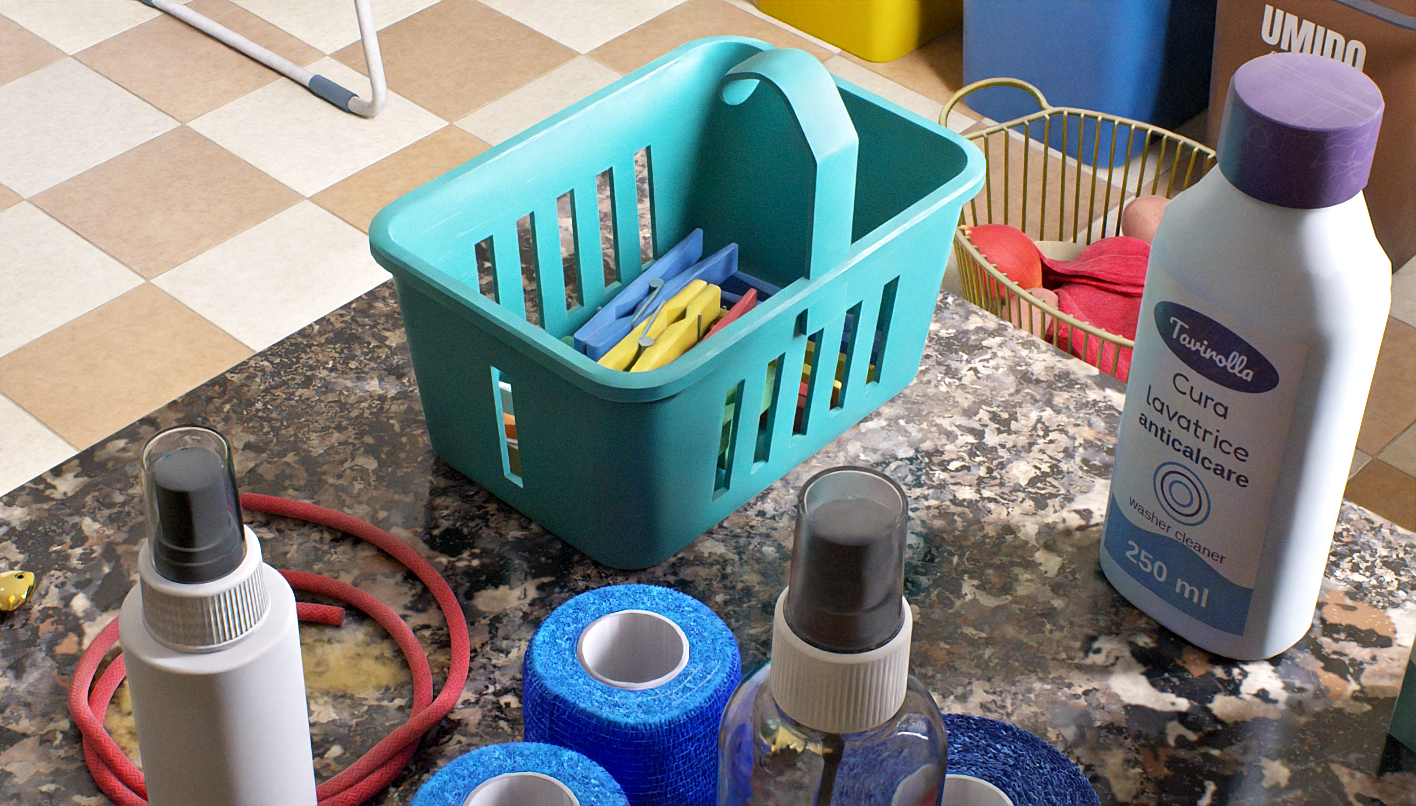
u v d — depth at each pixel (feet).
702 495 2.371
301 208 8.065
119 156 8.285
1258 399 2.119
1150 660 2.307
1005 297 7.054
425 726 2.177
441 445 2.478
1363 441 7.240
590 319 2.659
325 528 2.426
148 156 8.289
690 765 2.051
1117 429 2.577
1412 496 7.047
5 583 2.318
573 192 2.563
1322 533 2.228
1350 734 2.237
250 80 8.690
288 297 7.677
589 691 2.030
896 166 2.560
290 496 2.462
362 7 8.077
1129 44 8.006
